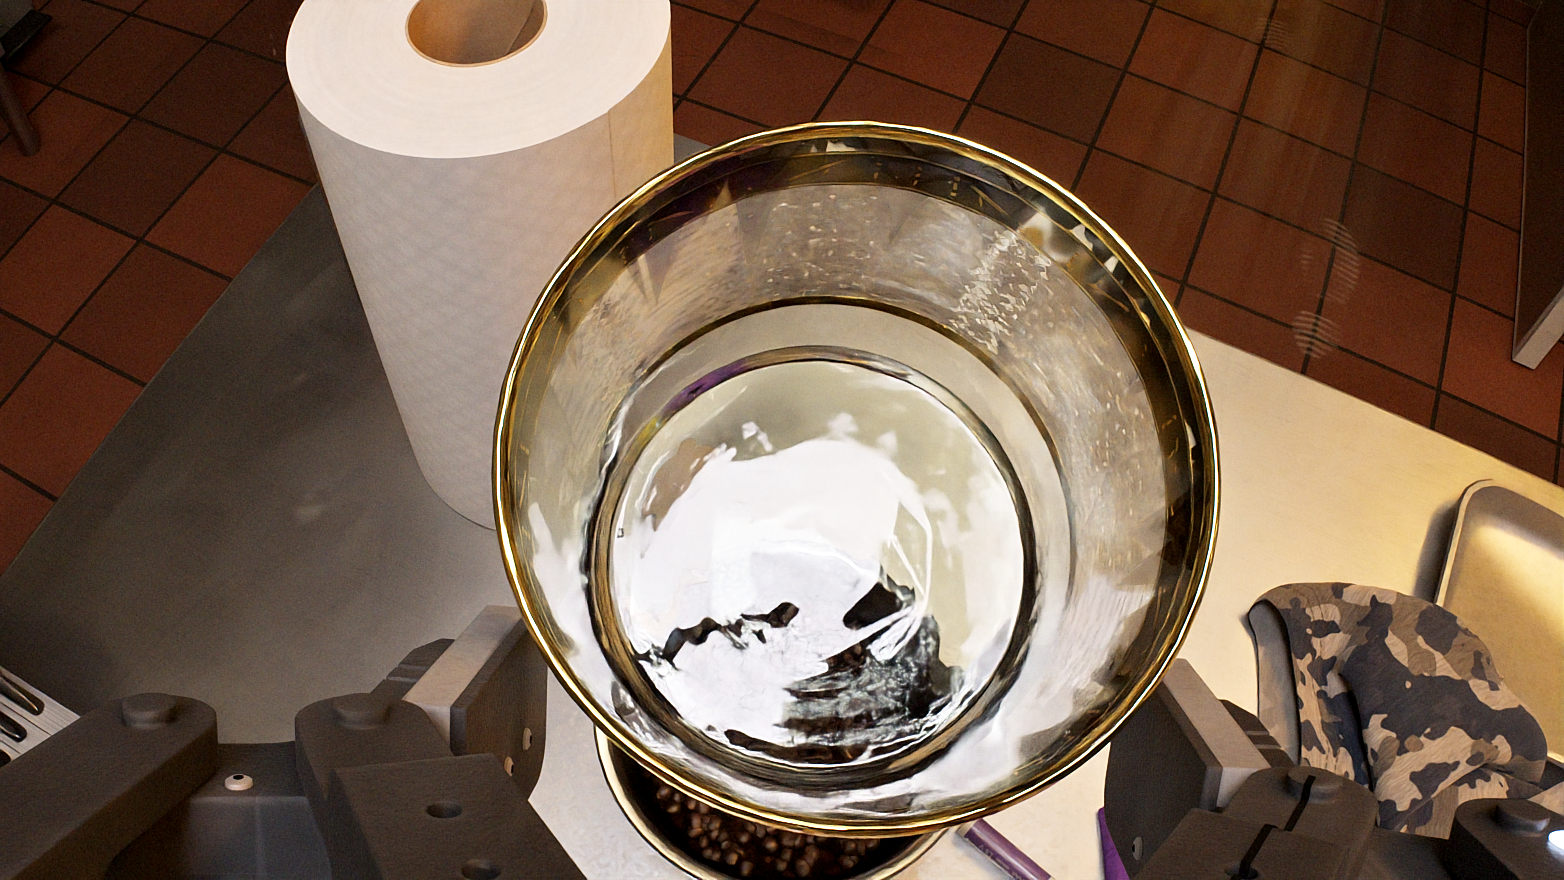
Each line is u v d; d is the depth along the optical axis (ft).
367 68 1.267
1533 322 5.634
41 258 5.845
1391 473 1.957
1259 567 1.862
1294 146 6.516
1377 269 6.093
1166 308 0.455
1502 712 1.639
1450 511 1.924
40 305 5.694
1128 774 0.479
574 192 1.297
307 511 1.854
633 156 1.332
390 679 0.452
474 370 1.502
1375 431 1.998
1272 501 1.922
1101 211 6.192
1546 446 5.581
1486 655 1.714
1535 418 5.663
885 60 6.695
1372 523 1.908
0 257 5.846
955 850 1.633
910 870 1.618
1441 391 5.718
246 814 0.347
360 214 1.321
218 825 0.345
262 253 2.106
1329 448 1.977
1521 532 1.893
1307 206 6.289
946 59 6.720
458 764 0.307
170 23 6.762
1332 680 1.754
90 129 6.313
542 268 1.366
